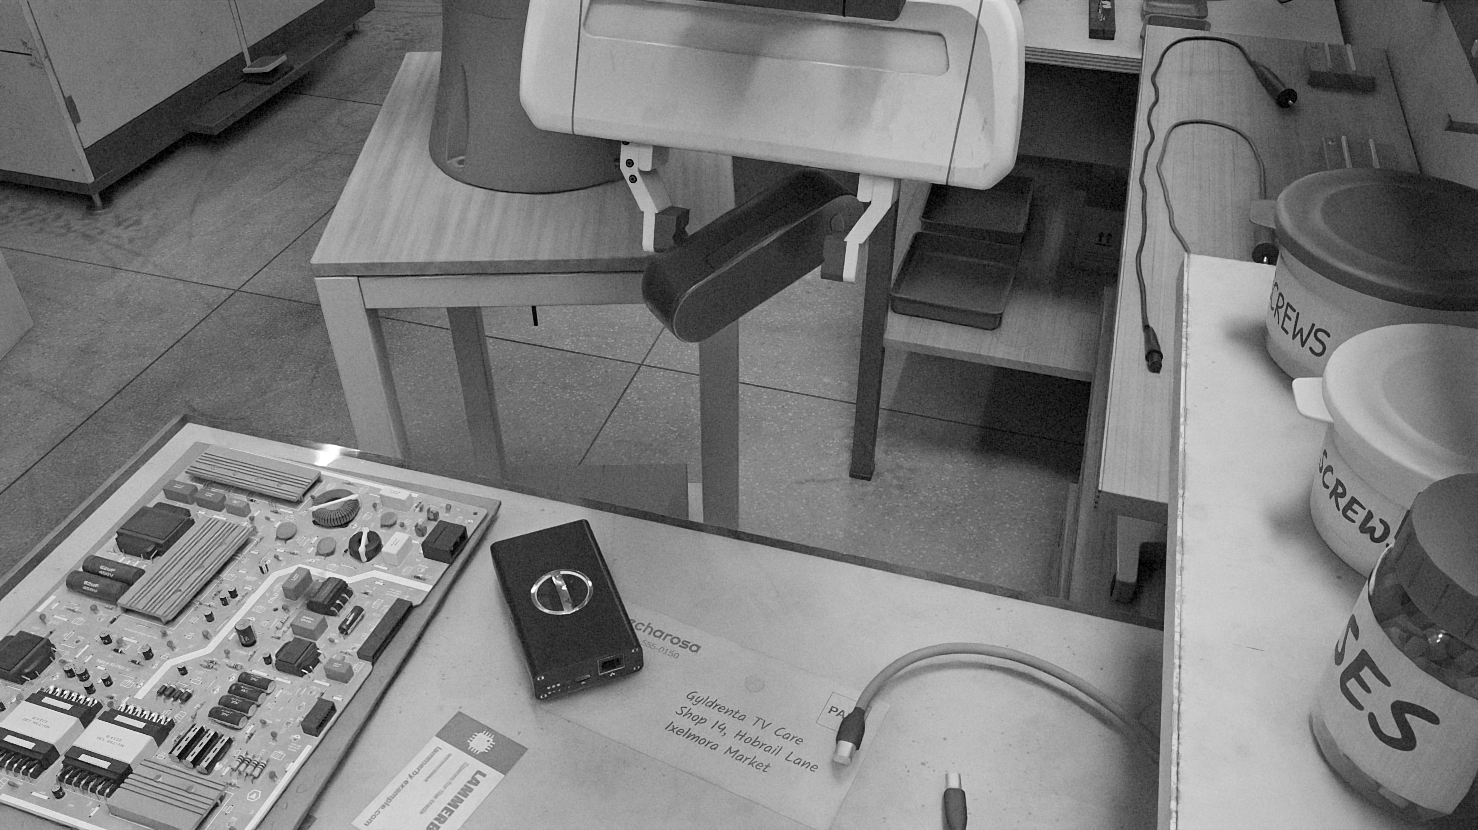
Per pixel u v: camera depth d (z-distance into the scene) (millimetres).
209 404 2238
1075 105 1606
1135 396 859
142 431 2177
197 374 2311
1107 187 2025
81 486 2061
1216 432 519
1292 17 1596
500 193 1149
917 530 1980
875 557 1931
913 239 2047
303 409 2227
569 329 2432
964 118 441
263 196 2862
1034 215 2193
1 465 2103
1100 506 789
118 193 2871
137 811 643
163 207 2819
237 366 2331
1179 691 411
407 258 1056
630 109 475
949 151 447
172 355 2359
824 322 2453
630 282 1078
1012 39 423
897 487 2062
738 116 464
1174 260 1003
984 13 421
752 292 498
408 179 1171
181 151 3044
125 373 2313
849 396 2261
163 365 2333
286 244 2690
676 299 477
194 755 673
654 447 2144
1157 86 1269
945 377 2308
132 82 2763
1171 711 406
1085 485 1321
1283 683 413
